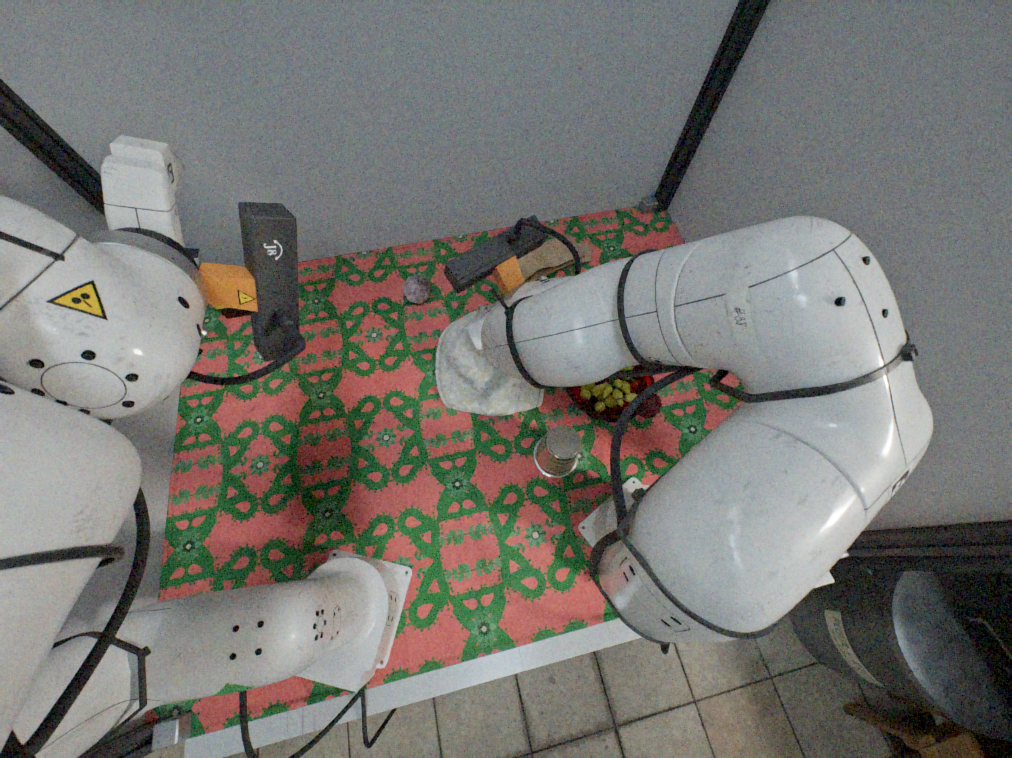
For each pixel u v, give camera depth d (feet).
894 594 3.035
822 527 0.565
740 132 2.161
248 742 1.226
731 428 0.695
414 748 3.649
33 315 0.591
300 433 2.224
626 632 1.858
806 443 0.617
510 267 1.460
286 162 2.095
